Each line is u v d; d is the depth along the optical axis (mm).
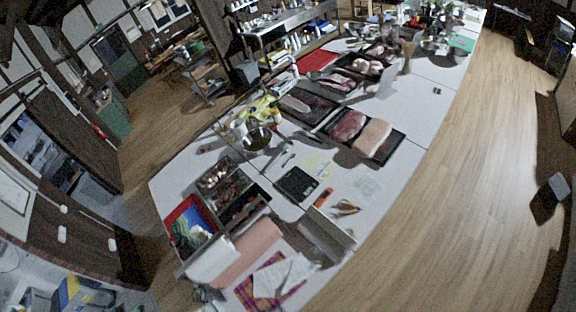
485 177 1579
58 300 1177
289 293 914
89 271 1160
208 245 794
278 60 3298
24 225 721
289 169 1371
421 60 1759
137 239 2204
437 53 1785
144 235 2218
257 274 995
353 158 1297
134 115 4496
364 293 1383
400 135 1280
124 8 4142
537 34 2289
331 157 1344
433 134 1235
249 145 1563
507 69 2343
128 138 3855
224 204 1330
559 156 1253
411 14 2380
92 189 2506
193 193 1427
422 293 1234
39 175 1151
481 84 2302
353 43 2147
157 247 2073
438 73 1588
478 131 1896
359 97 1622
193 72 3219
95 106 3491
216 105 3487
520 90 2010
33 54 1644
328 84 1780
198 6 2418
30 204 882
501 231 1234
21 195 809
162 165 2924
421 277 1313
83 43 3766
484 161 1674
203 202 1382
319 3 3194
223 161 1504
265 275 988
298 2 3469
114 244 1711
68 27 3175
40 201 1022
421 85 1542
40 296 1071
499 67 2420
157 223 2285
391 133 1330
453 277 1211
